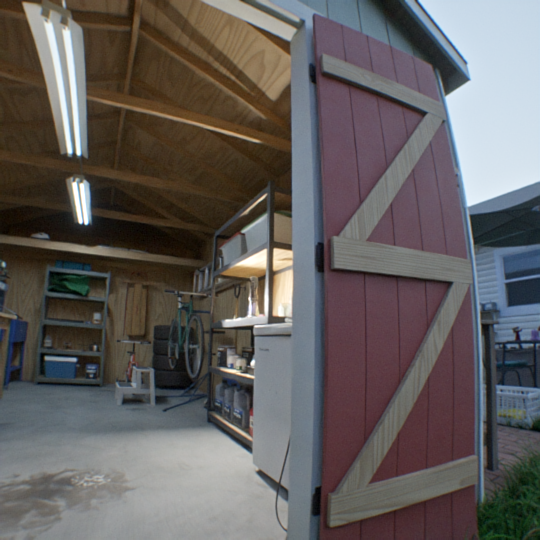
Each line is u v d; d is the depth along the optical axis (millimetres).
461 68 1560
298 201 1035
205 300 4791
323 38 1062
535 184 8016
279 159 3014
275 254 2369
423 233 1035
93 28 1949
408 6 1407
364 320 890
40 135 2903
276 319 2008
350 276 899
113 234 5125
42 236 3898
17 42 1930
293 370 954
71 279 4192
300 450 869
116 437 2119
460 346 1012
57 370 4020
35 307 4307
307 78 1060
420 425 900
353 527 769
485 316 5387
